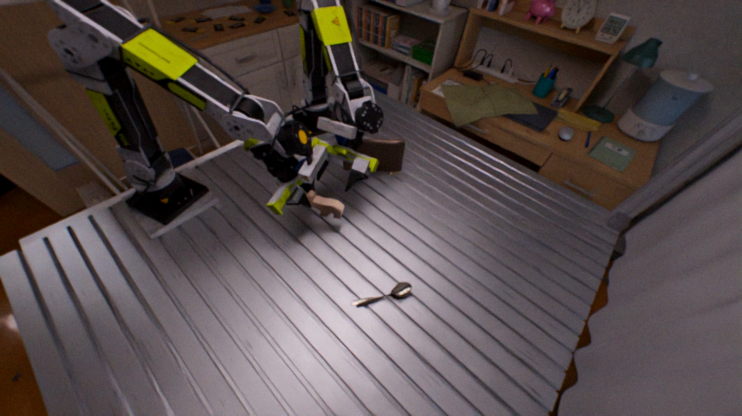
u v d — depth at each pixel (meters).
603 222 0.808
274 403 0.491
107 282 0.607
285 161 0.566
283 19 1.604
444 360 0.552
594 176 1.177
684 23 1.136
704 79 1.187
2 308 1.325
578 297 0.661
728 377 0.293
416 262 0.686
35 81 1.283
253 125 0.478
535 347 0.585
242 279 0.631
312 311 0.602
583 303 0.647
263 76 1.677
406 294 0.623
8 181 1.589
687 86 1.084
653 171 1.484
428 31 1.802
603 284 1.606
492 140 1.387
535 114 1.325
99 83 0.455
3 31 1.148
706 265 0.437
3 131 1.293
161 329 0.566
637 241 0.724
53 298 0.580
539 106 1.375
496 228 0.774
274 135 0.489
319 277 0.645
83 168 1.591
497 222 0.783
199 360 0.526
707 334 0.358
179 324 0.563
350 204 0.798
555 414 1.197
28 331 0.539
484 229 0.764
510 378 0.546
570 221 0.808
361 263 0.675
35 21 1.193
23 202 1.708
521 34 1.480
